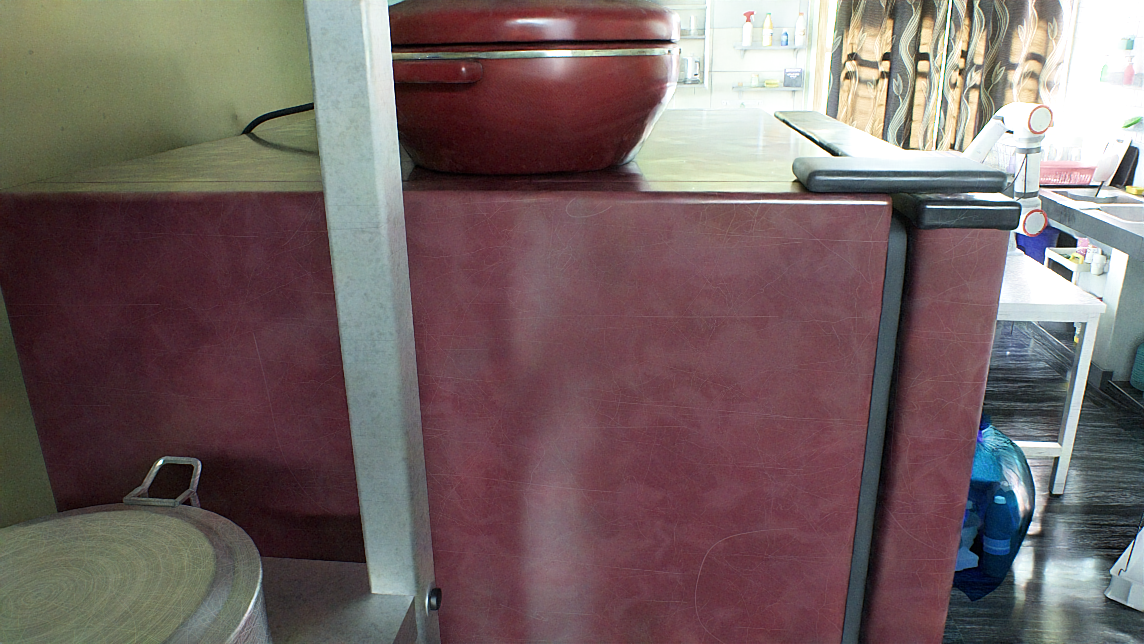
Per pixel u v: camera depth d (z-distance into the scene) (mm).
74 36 669
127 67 739
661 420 471
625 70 462
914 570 484
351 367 331
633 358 460
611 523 497
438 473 499
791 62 5767
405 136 504
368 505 352
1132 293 3863
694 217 431
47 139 642
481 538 511
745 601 505
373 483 348
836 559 488
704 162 535
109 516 314
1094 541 2797
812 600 499
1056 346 4545
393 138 315
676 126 771
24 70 616
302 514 521
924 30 5558
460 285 458
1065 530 2866
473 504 504
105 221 469
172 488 526
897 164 433
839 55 5582
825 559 489
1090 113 5287
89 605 261
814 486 474
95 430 518
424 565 369
